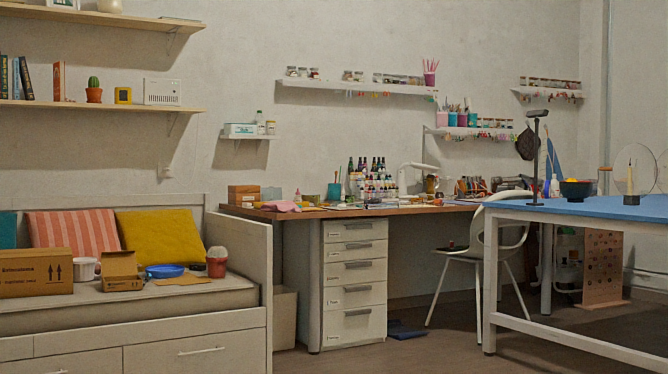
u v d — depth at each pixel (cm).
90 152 339.1
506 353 343.1
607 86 503.1
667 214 269.4
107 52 341.2
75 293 270.7
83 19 323.5
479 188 458.0
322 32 403.5
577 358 335.5
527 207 312.5
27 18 321.9
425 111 445.3
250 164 383.5
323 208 339.1
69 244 309.0
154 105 339.0
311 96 401.6
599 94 501.4
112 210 339.1
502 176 482.9
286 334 346.4
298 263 362.9
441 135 453.0
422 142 434.1
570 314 428.3
